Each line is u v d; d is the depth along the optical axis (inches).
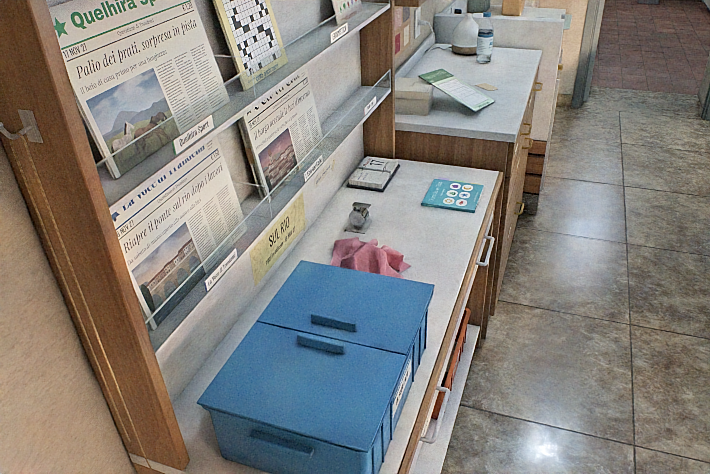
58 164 27.20
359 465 35.01
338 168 71.04
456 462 74.27
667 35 238.00
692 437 75.57
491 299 89.22
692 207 123.83
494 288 87.93
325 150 58.13
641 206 124.98
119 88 32.19
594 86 188.88
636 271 105.97
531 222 121.32
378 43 70.40
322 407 36.20
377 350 40.20
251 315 53.18
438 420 46.60
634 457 73.66
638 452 74.13
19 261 30.26
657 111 169.41
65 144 26.31
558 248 113.08
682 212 122.30
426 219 65.85
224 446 39.30
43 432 33.62
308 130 55.91
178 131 36.47
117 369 35.32
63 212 28.99
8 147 27.81
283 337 41.66
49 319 32.83
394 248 61.28
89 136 32.43
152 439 38.65
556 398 82.25
